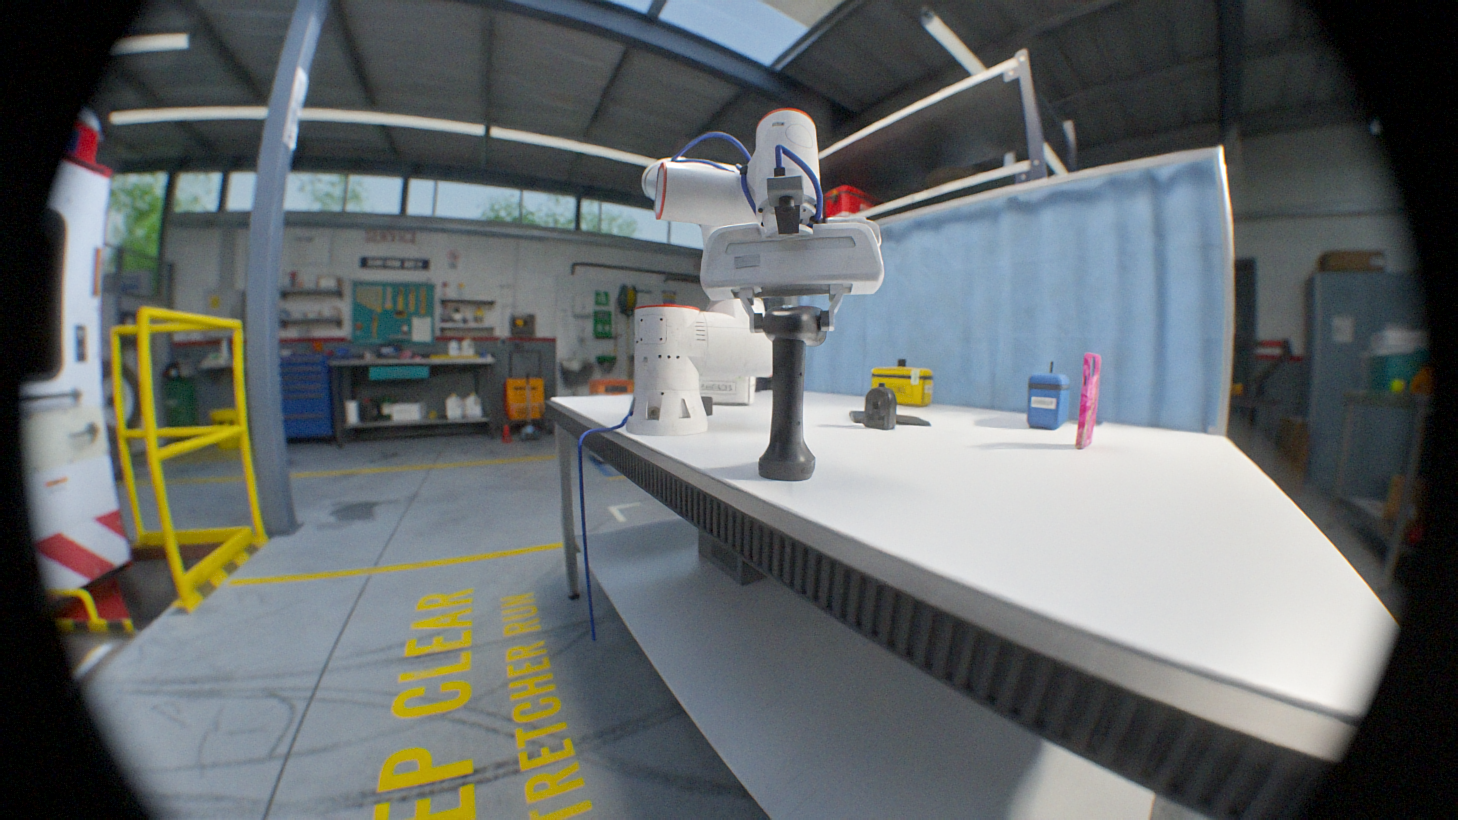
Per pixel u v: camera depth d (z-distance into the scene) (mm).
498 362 4603
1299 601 111
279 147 1261
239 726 510
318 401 3210
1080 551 216
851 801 443
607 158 4515
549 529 1913
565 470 1285
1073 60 2223
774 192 359
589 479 2817
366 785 514
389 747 617
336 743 580
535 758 682
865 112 3420
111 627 529
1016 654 147
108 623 524
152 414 745
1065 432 701
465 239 4227
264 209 1275
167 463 2083
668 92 3270
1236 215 2290
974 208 1138
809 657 772
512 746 701
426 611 1131
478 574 1416
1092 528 249
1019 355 1060
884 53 2605
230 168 2644
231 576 1024
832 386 1727
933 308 1297
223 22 1317
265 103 1971
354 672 797
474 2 1680
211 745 433
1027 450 537
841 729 579
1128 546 213
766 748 547
